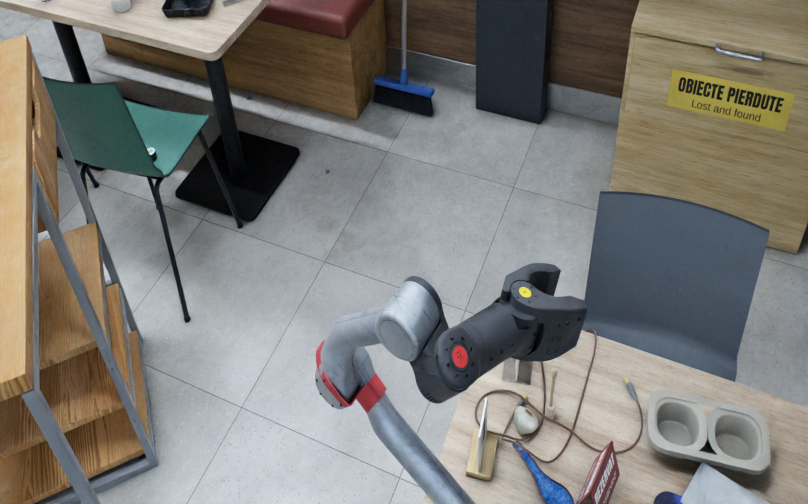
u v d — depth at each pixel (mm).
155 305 2699
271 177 3089
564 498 1289
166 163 2451
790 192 2530
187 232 2934
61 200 3109
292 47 3257
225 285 2739
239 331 2595
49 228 1712
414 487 2176
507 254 2746
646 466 1325
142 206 3051
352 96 3263
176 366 2516
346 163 3142
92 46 3886
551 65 3176
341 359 1051
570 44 3083
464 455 1363
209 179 3107
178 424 2368
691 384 1428
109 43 3781
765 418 1371
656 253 1734
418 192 2996
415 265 2741
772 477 1297
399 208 2943
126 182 3156
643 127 2636
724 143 2536
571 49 3093
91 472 2204
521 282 1024
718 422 1334
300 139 3267
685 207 1658
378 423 1101
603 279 1800
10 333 1280
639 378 1444
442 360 905
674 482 1303
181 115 2625
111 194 3112
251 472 2242
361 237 2853
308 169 3133
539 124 3225
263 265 2792
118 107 2168
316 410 2368
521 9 2956
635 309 1820
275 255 2821
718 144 2548
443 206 2934
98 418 2321
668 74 2487
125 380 2157
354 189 3033
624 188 2814
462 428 1399
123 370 2181
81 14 2510
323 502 2165
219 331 2601
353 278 2720
